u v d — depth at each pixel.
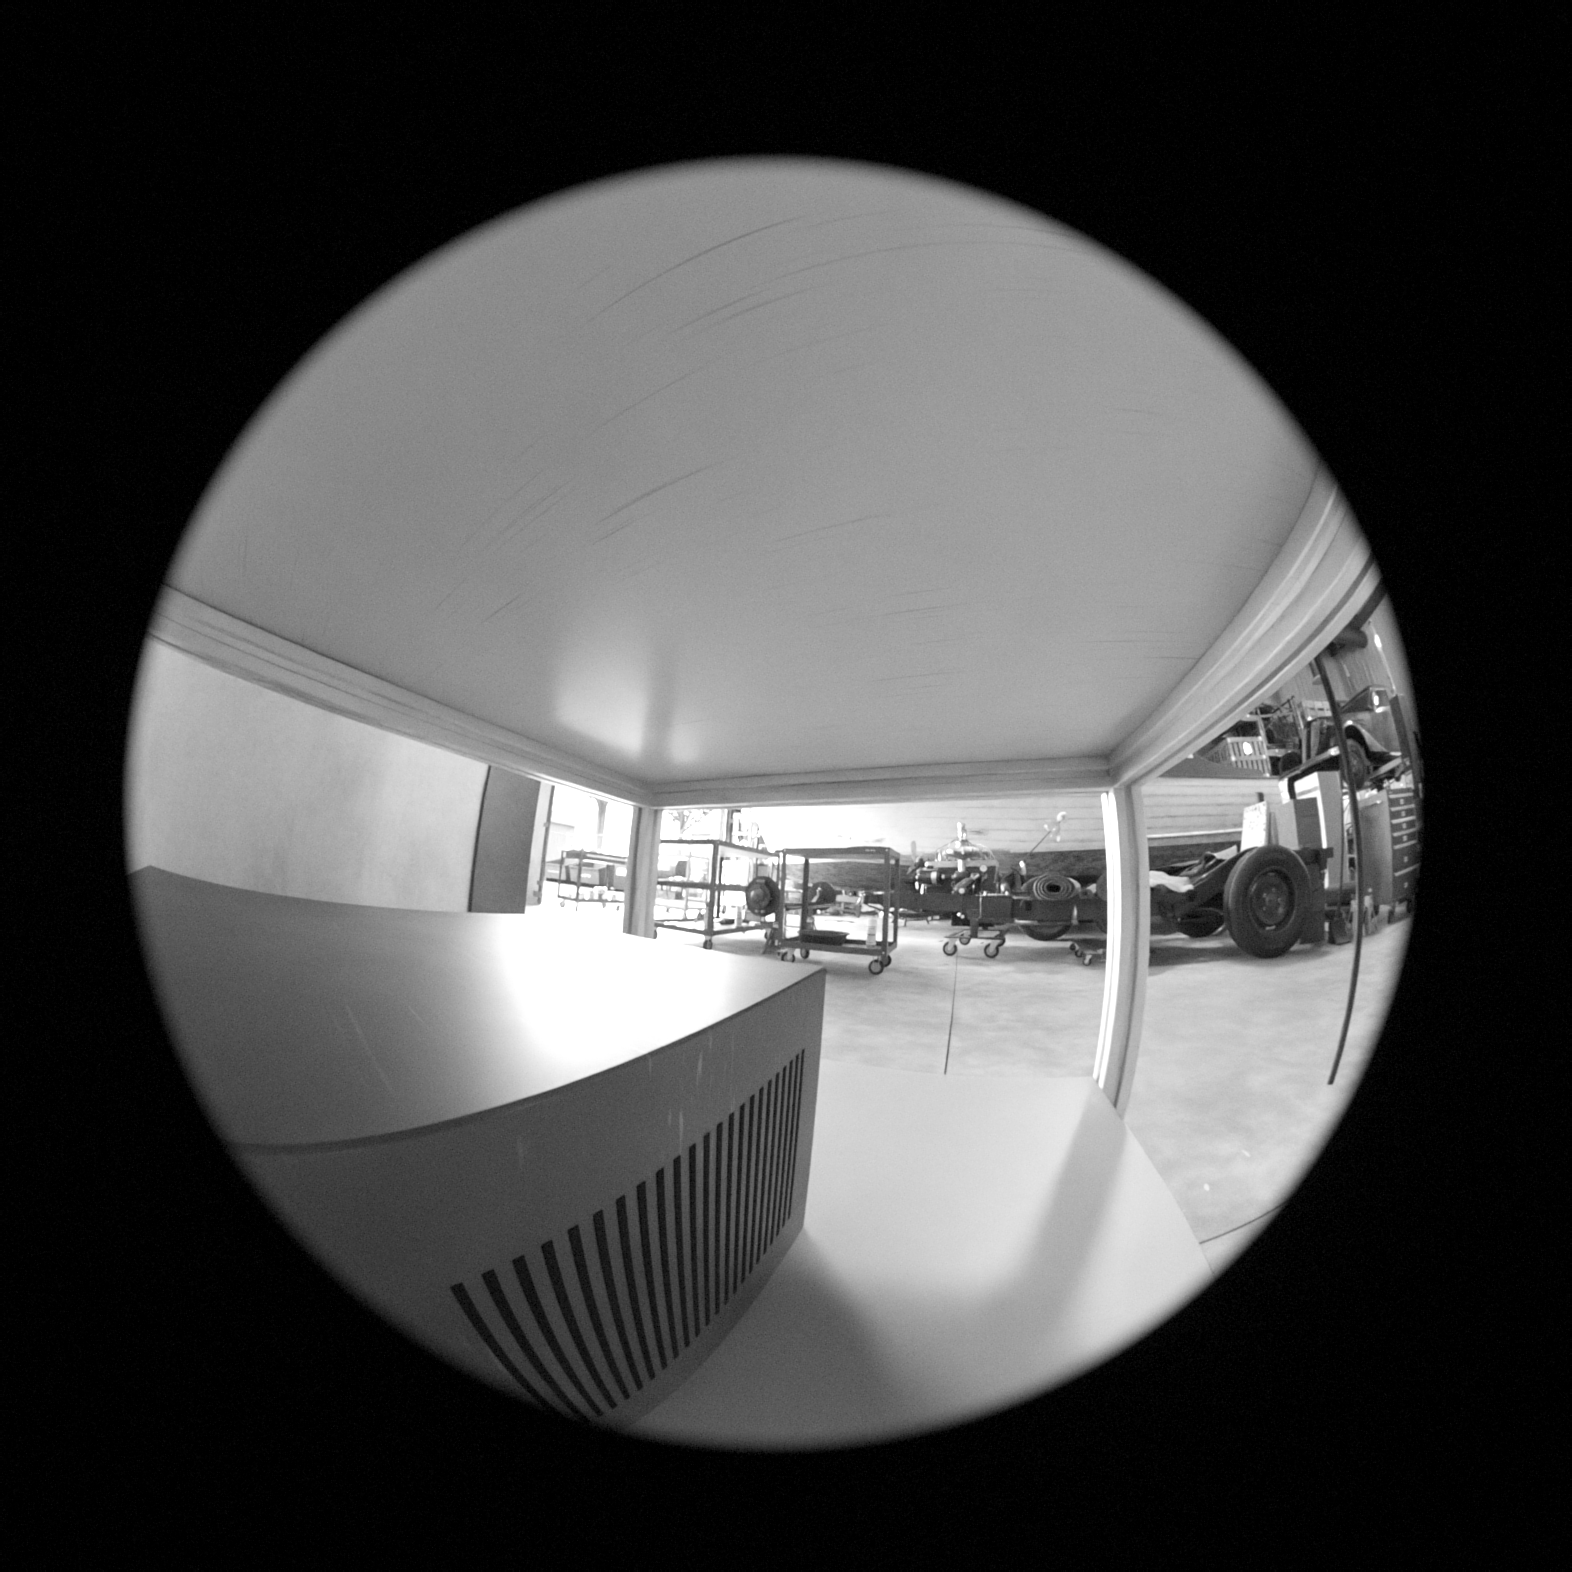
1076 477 0.124
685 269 0.058
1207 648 0.205
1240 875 1.422
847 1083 0.504
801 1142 0.219
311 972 0.083
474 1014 0.106
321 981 0.081
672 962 0.250
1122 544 0.152
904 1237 0.199
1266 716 4.172
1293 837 1.368
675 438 0.137
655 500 0.174
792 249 0.051
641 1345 0.061
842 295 0.069
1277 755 3.971
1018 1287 0.117
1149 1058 0.730
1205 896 1.738
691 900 10.435
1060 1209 0.185
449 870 0.727
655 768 0.694
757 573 0.232
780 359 0.099
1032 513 0.155
